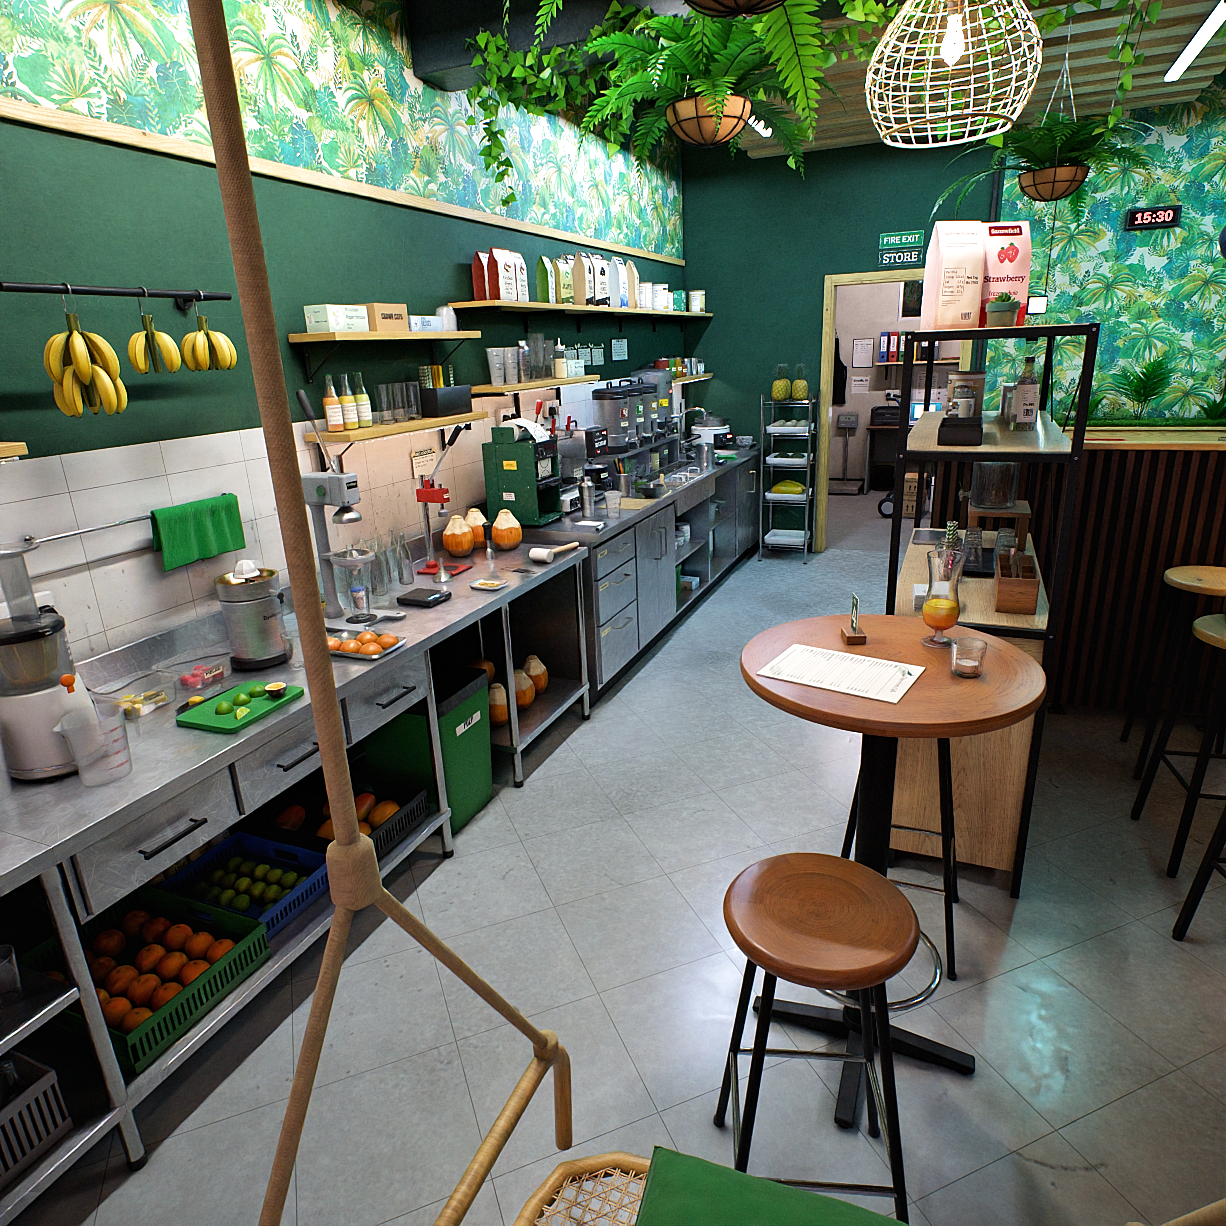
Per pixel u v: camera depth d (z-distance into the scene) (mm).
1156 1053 1981
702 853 2833
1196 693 3488
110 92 2176
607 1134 1838
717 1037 2081
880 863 1848
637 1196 1211
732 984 2250
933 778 2553
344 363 3075
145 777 1777
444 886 2717
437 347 3599
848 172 5795
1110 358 5516
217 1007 1999
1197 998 2137
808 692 1582
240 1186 1757
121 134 2195
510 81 3428
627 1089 1947
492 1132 1076
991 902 2528
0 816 1646
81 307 2156
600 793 3241
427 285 3495
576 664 3946
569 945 2424
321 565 2708
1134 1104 1854
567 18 2987
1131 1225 912
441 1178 1756
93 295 2182
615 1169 1256
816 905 1440
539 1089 1957
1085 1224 1611
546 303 3956
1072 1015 2101
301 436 2909
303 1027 2168
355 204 3054
